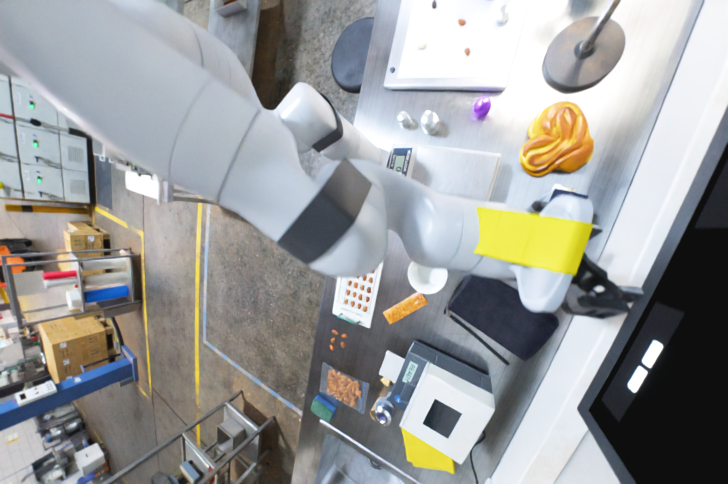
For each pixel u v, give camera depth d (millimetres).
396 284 685
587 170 459
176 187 2796
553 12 446
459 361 619
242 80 237
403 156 587
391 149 627
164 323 3438
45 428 7818
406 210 203
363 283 723
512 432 587
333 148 474
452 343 633
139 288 3723
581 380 342
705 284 174
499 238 174
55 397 3346
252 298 2369
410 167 574
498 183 537
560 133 437
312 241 152
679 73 308
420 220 188
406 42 564
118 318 4440
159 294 3386
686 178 265
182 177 119
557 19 445
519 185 518
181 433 2064
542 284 162
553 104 439
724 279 161
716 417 141
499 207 197
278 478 2630
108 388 5587
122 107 93
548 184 493
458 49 516
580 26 418
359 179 170
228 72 219
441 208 181
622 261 327
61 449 6974
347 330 783
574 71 431
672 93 312
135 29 94
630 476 183
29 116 3246
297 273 2046
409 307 663
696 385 158
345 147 472
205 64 197
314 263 173
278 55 1858
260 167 126
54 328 4041
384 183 192
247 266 2341
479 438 629
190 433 3584
